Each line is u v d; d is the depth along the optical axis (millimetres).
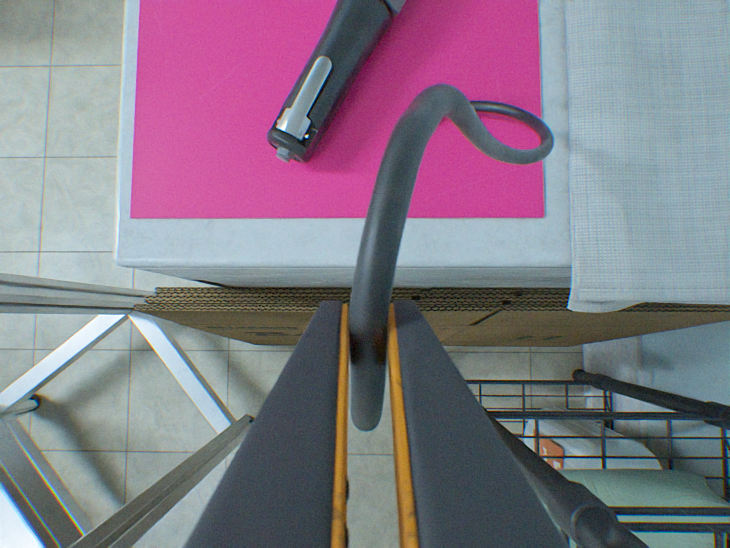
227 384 1183
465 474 67
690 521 608
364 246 90
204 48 358
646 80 340
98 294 912
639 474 629
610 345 1052
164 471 1170
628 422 982
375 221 90
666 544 629
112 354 1196
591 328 746
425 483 66
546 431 914
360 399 103
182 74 356
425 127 97
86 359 1197
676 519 614
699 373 798
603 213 333
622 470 638
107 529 535
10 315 1211
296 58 355
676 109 339
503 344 1104
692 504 598
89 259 1217
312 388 80
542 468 402
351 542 1146
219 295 582
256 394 1179
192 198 349
